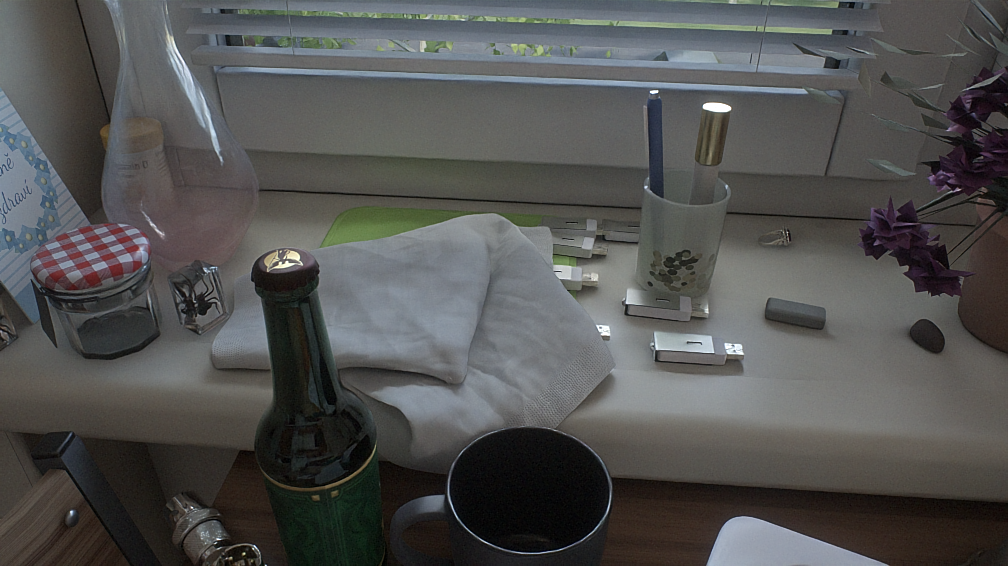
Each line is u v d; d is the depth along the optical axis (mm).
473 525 456
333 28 585
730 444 457
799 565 380
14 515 425
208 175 713
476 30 579
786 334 535
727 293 578
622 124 626
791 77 565
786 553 386
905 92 591
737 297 574
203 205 690
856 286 589
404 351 477
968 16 578
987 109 451
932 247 488
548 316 509
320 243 635
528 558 369
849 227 671
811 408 470
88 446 685
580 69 576
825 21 549
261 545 478
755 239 650
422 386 466
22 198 547
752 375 496
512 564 374
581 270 582
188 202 695
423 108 633
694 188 548
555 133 636
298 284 332
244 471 530
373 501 414
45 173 575
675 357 503
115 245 488
